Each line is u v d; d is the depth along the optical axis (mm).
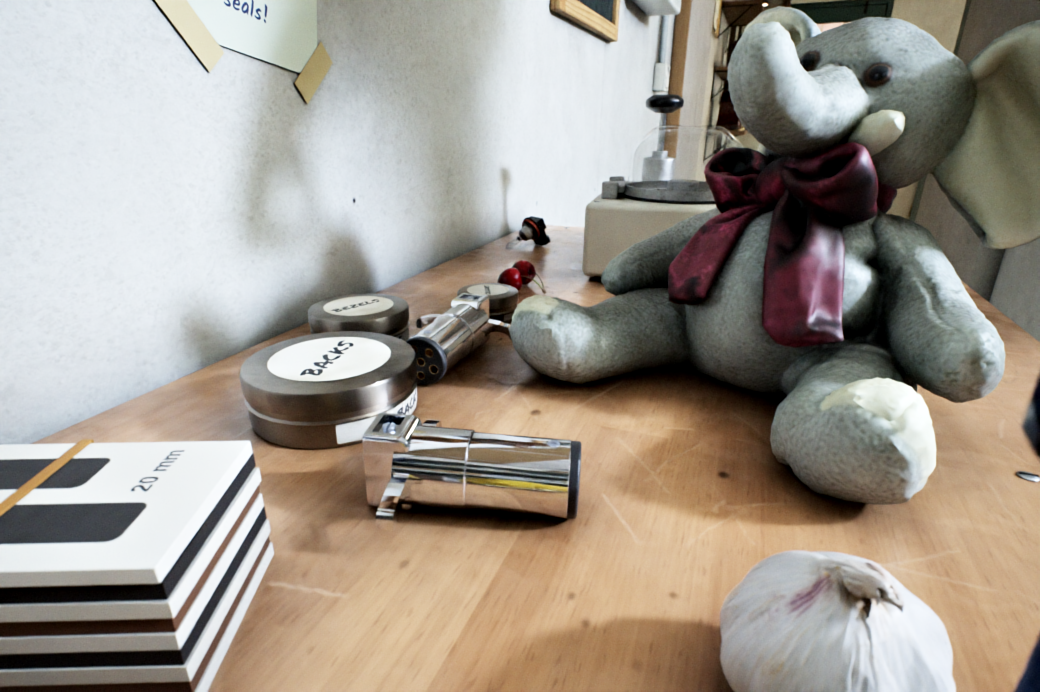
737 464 265
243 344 412
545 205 979
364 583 196
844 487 225
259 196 407
